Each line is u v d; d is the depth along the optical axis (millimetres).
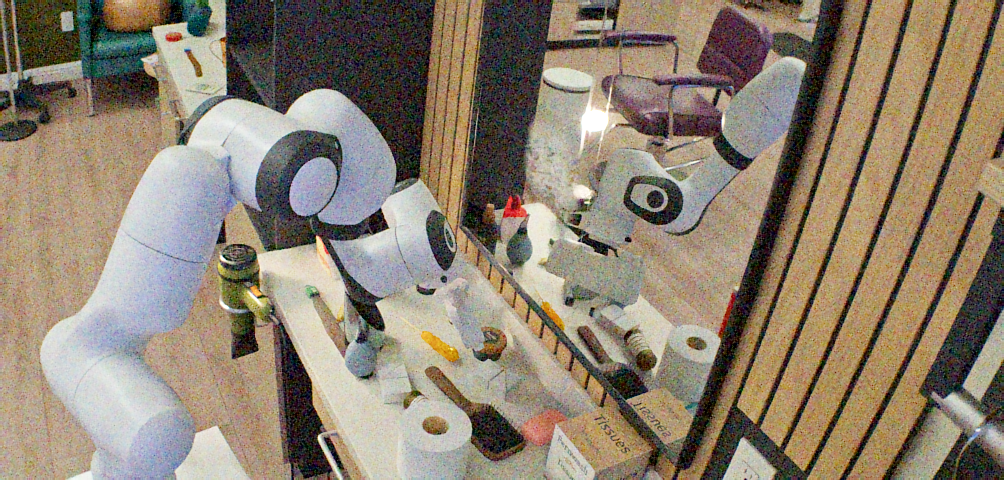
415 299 1684
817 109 856
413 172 1849
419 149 1823
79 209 3249
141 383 808
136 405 785
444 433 1238
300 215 856
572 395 1423
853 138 819
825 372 914
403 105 1738
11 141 3707
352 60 1617
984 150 675
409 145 1803
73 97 4216
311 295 1633
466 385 1484
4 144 3673
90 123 3953
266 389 2134
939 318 757
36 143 3713
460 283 1390
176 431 798
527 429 1377
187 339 2662
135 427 772
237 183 851
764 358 1004
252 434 2349
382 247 1210
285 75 1559
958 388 498
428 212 1251
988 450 470
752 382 1031
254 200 851
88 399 797
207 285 2929
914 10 711
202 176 799
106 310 798
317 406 1556
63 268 2888
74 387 812
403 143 1792
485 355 1533
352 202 1019
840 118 829
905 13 727
